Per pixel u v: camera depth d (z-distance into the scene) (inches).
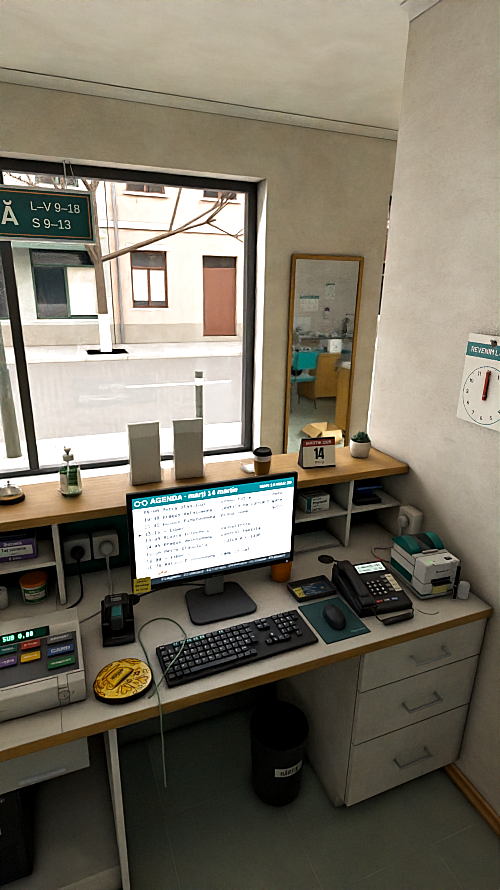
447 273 63.28
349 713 60.67
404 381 73.19
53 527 57.39
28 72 86.97
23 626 50.99
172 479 67.08
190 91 94.48
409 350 71.47
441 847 62.81
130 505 53.38
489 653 63.18
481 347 58.09
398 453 76.20
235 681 49.59
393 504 76.37
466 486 63.94
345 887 58.44
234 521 58.95
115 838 58.80
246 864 60.56
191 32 72.16
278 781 65.33
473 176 58.03
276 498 60.21
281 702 70.64
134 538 54.73
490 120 55.15
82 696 46.72
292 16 67.31
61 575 59.57
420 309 68.52
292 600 62.47
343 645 54.84
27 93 89.12
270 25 69.77
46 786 64.67
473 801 67.85
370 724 60.40
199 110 100.12
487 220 56.85
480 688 65.25
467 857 61.77
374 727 60.89
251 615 59.49
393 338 74.53
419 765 67.22
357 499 75.93
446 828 65.03
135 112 96.23
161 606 60.81
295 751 63.89
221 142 103.62
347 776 62.95
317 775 71.56
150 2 64.62
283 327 121.65
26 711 44.97
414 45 64.58
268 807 67.20
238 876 59.32
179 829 64.28
